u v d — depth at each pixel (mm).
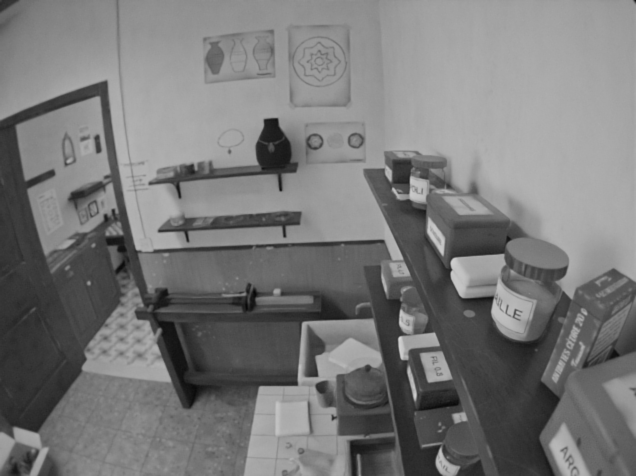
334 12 1450
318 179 1813
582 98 301
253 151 1759
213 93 1633
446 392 592
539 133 417
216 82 1605
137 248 2005
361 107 1652
